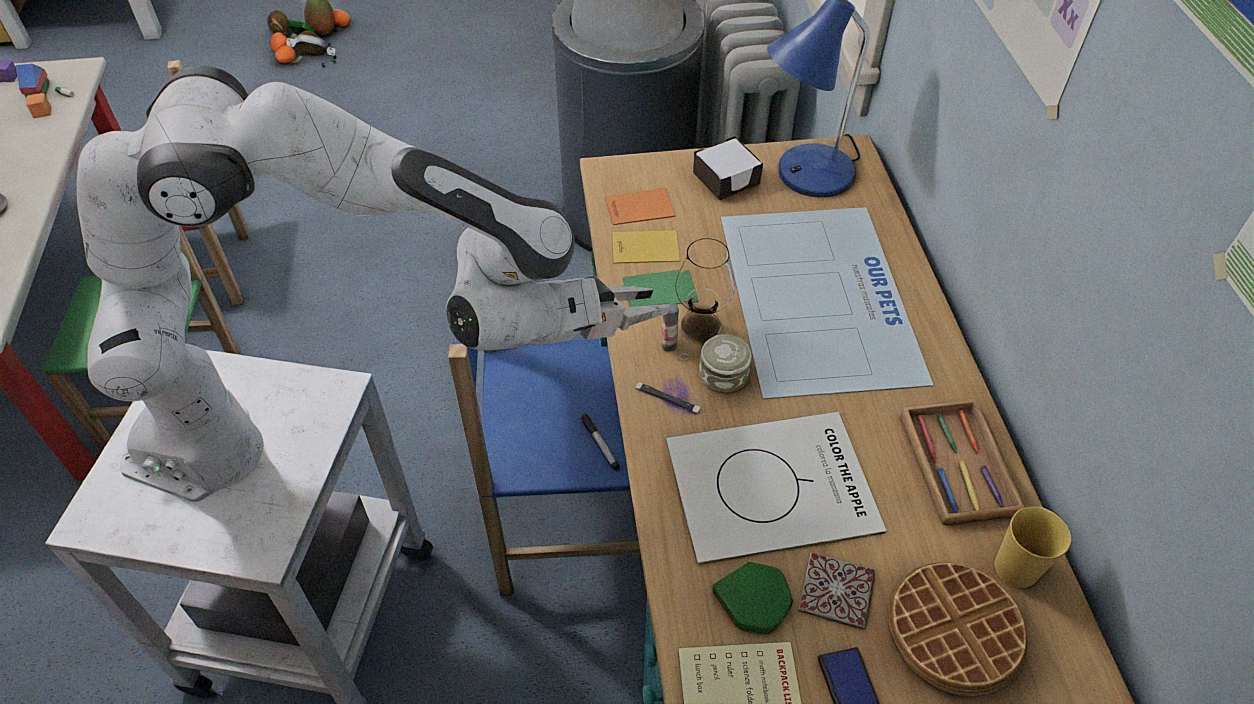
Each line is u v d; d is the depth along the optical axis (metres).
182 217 1.083
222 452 1.519
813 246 1.788
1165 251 1.139
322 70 3.385
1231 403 1.054
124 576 2.157
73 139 2.320
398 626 2.080
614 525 2.235
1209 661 1.133
